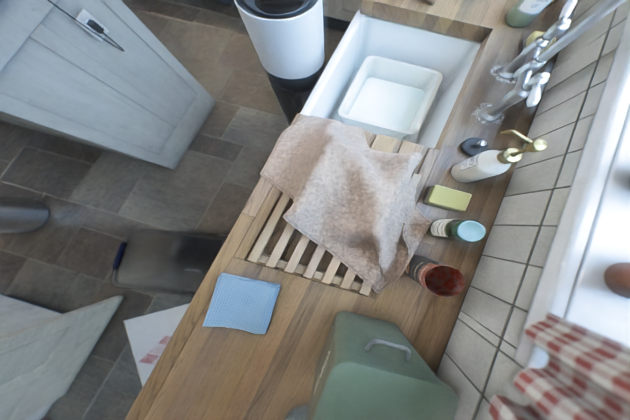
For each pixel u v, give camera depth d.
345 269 0.432
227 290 0.415
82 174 1.404
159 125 1.179
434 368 0.404
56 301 1.284
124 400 1.203
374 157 0.377
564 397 0.185
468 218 0.447
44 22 0.672
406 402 0.231
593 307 0.261
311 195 0.329
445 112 0.593
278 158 0.462
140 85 1.002
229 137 1.441
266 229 0.418
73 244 1.335
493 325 0.336
